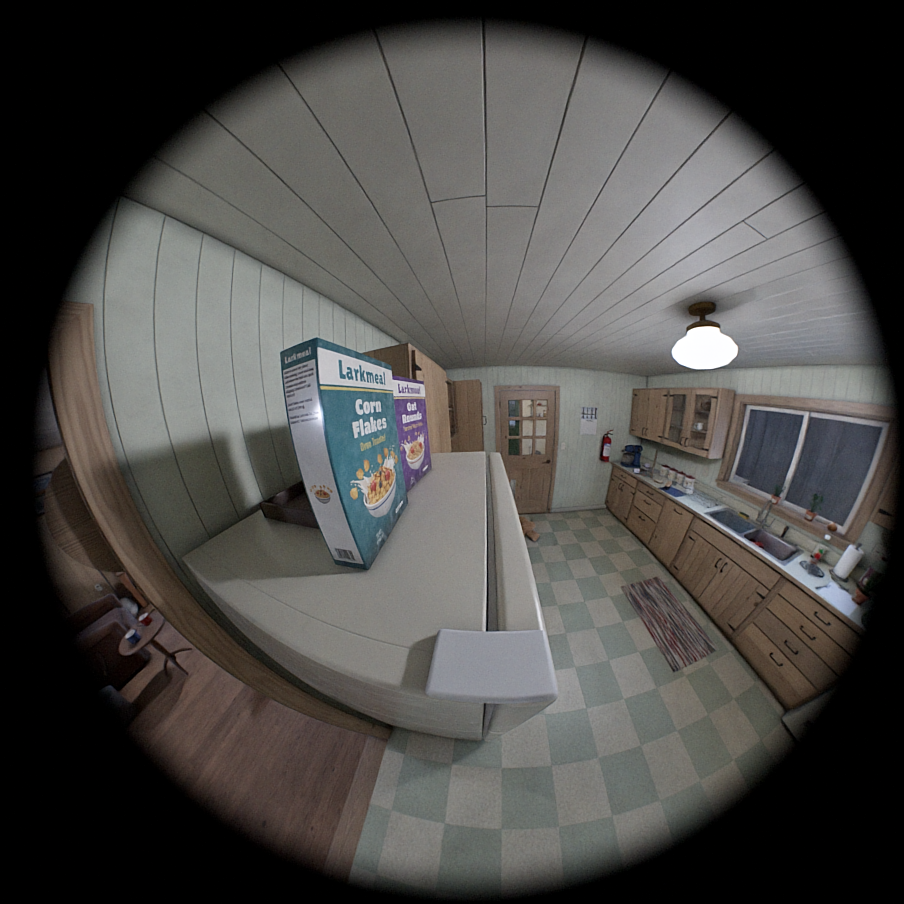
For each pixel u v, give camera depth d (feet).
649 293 1.586
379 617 0.512
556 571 6.327
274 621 0.400
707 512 3.610
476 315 3.079
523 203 0.814
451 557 0.814
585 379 8.069
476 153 0.455
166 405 0.465
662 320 2.147
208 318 0.606
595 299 2.116
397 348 2.352
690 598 3.499
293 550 0.774
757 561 1.740
